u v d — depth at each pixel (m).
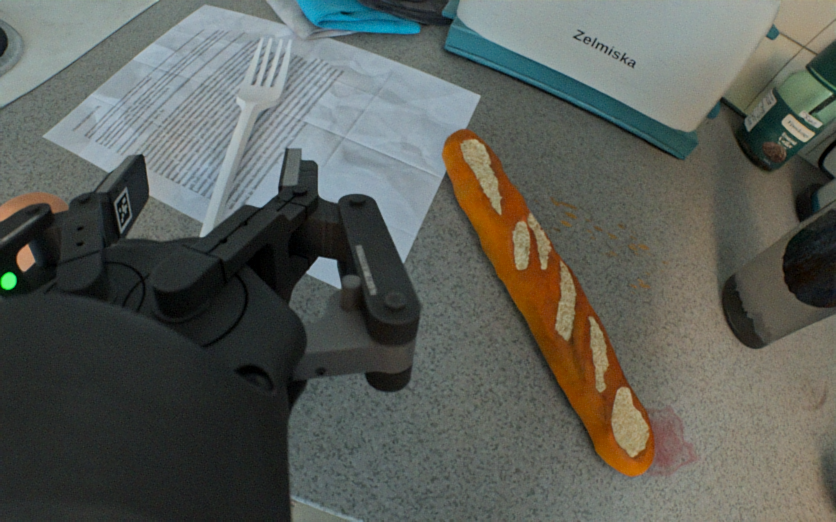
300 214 0.127
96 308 0.051
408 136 0.315
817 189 0.447
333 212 0.138
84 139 0.248
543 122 0.362
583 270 0.290
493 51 0.361
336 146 0.295
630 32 0.300
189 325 0.084
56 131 0.246
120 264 0.095
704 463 0.233
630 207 0.335
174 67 0.303
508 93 0.372
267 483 0.058
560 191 0.323
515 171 0.322
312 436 0.199
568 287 0.248
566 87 0.367
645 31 0.294
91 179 0.235
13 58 0.289
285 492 0.065
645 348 0.270
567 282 0.250
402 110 0.328
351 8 0.362
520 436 0.222
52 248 0.111
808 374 0.296
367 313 0.098
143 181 0.156
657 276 0.305
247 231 0.105
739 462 0.238
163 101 0.282
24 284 0.098
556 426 0.229
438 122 0.330
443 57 0.378
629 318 0.279
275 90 0.304
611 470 0.221
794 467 0.245
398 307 0.095
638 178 0.358
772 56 0.439
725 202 0.382
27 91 0.257
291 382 0.095
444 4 0.425
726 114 0.496
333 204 0.142
